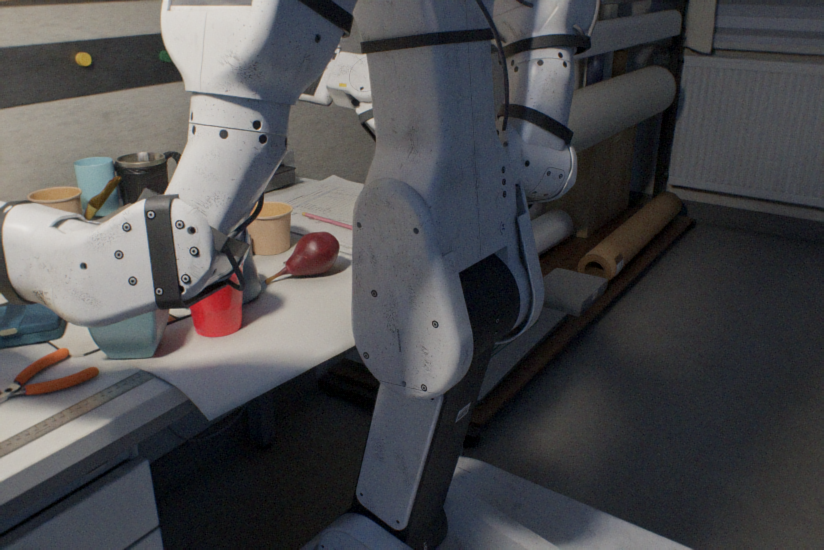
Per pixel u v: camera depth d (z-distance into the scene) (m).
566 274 2.810
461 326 0.830
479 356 0.960
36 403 0.824
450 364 0.834
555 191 0.992
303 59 0.626
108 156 1.512
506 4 0.963
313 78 0.651
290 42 0.606
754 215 3.615
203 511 1.776
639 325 2.693
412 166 0.826
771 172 3.406
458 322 0.826
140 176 1.412
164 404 0.850
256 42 0.588
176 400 0.864
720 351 2.512
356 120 2.158
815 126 3.245
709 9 3.302
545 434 2.069
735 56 3.448
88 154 1.474
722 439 2.046
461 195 0.843
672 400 2.230
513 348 2.341
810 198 3.347
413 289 0.830
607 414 2.160
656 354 2.493
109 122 1.498
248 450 1.999
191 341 0.957
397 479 1.029
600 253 2.809
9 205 0.676
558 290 2.672
